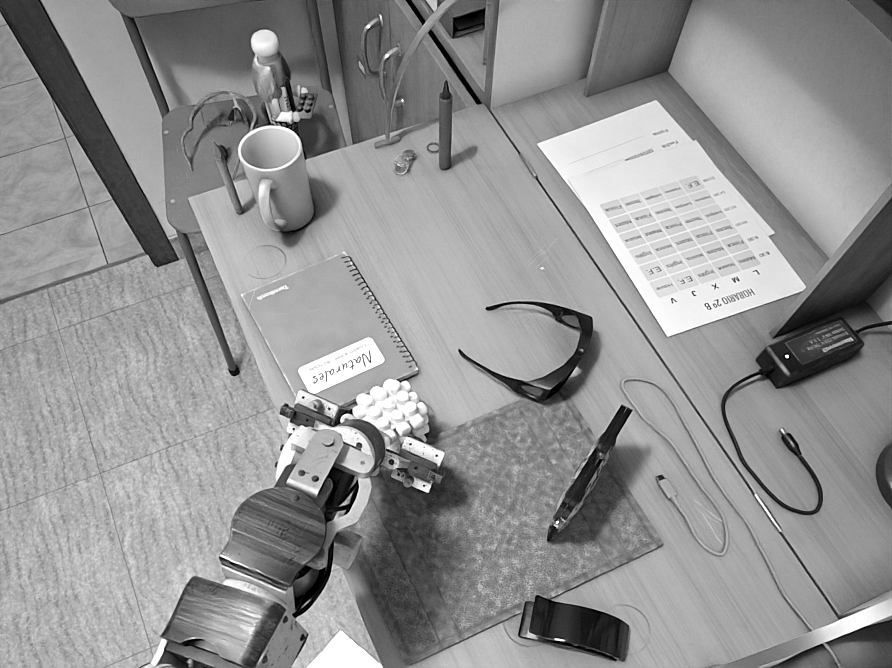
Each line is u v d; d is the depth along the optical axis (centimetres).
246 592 39.1
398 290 76.9
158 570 142.6
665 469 68.2
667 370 73.2
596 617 58.4
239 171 124.2
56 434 155.1
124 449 153.5
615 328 74.8
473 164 84.3
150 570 142.6
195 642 38.6
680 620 62.4
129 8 113.4
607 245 79.2
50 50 119.7
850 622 48.1
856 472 68.0
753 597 63.2
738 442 69.3
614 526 65.4
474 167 84.1
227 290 77.1
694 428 70.0
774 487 67.4
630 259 78.3
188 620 39.0
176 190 122.6
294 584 44.0
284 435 154.6
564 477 67.4
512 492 66.9
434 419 70.5
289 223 78.7
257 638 37.8
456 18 95.7
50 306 168.9
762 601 63.0
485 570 63.9
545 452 68.5
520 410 70.4
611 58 84.6
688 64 86.7
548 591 63.0
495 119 87.7
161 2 113.6
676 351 73.6
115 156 142.1
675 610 62.7
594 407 71.0
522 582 63.4
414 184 83.1
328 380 71.3
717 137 85.8
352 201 82.1
